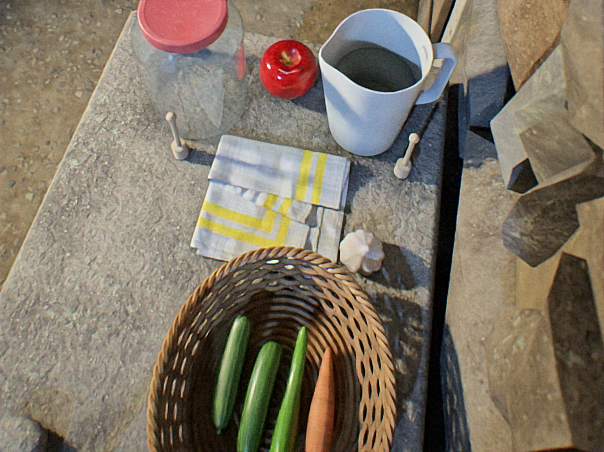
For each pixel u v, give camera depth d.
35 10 1.676
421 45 0.748
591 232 0.432
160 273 0.746
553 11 0.654
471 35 0.876
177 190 0.808
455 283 0.713
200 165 0.829
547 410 0.408
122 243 0.766
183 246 0.765
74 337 0.703
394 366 0.641
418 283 0.745
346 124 0.781
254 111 0.879
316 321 0.712
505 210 0.709
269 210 0.790
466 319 0.679
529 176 0.627
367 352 0.675
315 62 0.860
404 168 0.804
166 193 0.805
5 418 0.639
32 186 1.382
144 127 0.861
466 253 0.710
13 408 0.661
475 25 0.883
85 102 1.511
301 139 0.855
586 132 0.492
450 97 0.980
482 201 0.730
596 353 0.409
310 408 0.647
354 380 0.679
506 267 0.678
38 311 0.718
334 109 0.782
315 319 0.713
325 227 0.780
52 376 0.679
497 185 0.729
